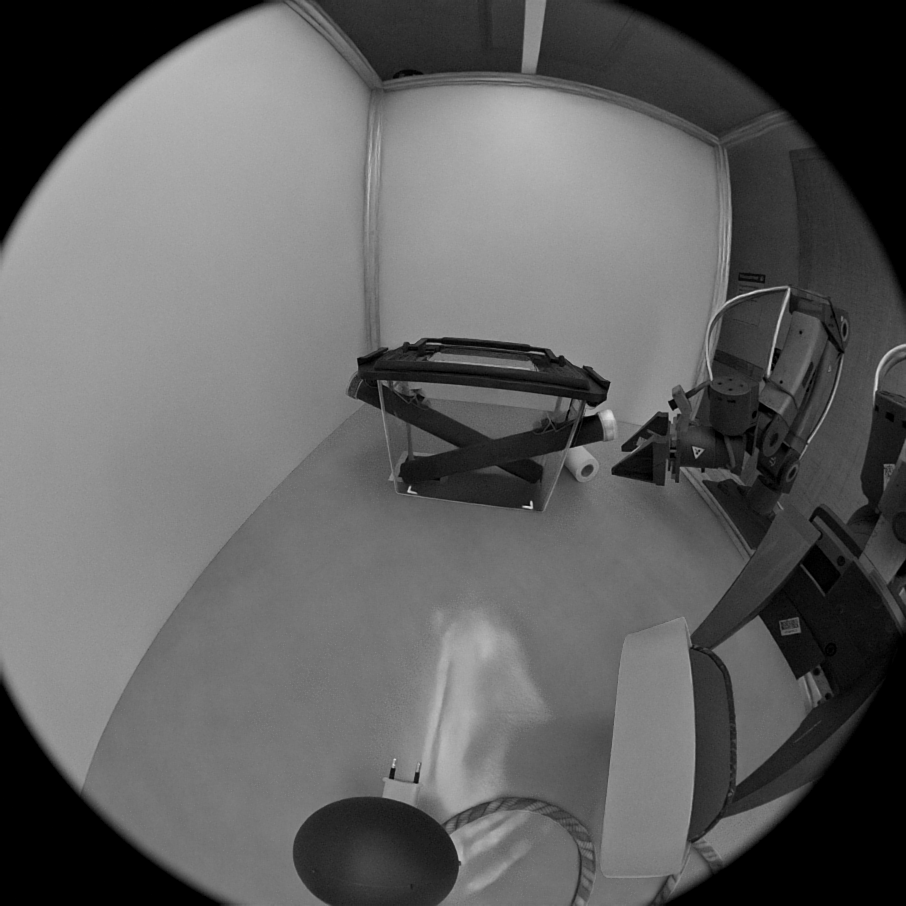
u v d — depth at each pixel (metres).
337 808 0.058
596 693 0.180
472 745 0.153
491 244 0.542
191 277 0.192
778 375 0.204
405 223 0.538
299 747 0.135
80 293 0.071
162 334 0.181
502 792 0.115
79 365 0.095
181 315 0.198
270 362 0.370
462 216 0.512
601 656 0.212
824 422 0.394
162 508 0.211
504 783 0.122
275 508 0.384
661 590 0.266
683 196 0.331
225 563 0.286
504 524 0.377
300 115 0.191
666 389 0.632
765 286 0.576
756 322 0.706
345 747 0.144
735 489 0.364
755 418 0.220
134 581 0.163
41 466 0.066
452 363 0.288
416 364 0.293
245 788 0.086
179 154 0.084
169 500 0.221
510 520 0.384
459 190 0.474
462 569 0.313
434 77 0.256
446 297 0.632
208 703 0.142
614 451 0.563
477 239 0.540
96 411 0.123
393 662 0.217
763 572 0.062
